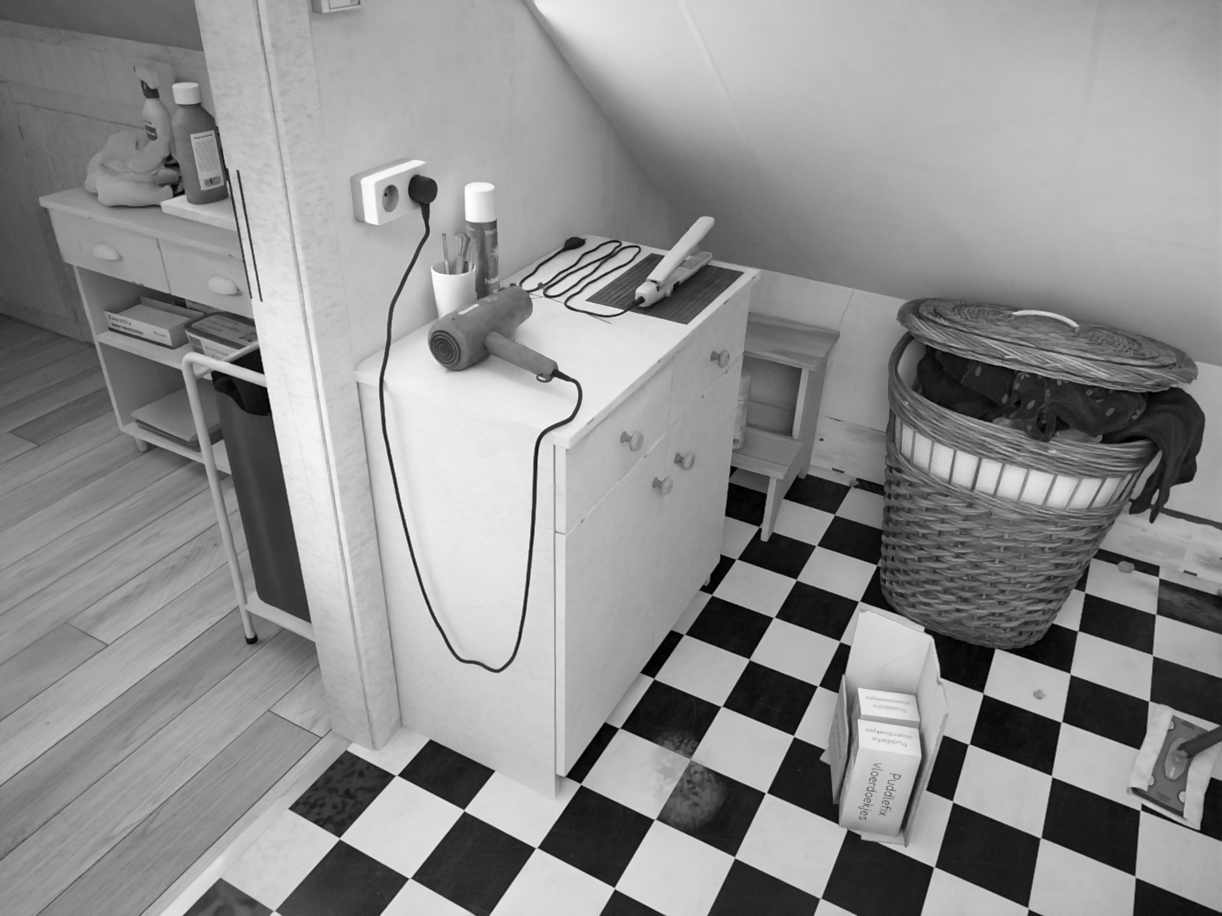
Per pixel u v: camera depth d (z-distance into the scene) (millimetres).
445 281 1523
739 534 2458
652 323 1634
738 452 2381
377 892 1592
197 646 2066
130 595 2198
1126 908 1603
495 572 1533
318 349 1377
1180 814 1751
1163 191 1514
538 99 1723
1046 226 1775
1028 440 1769
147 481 2590
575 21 1611
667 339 1582
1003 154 1567
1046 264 1946
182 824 1692
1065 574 1975
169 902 1567
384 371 1431
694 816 1734
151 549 2343
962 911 1591
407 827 1699
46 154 2896
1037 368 1737
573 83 1813
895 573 2172
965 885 1631
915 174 1745
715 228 2418
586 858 1656
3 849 1642
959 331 1781
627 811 1739
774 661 2073
